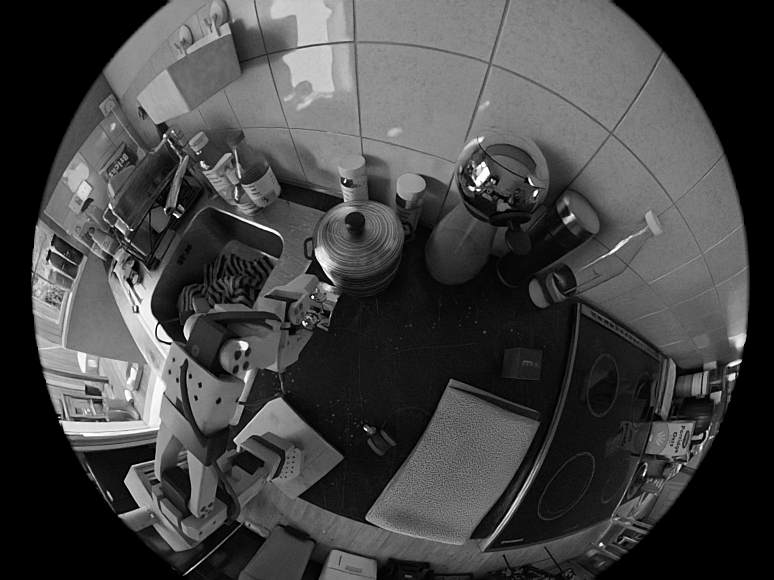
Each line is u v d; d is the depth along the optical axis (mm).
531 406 309
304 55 163
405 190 299
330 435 290
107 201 341
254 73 189
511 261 326
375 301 371
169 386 74
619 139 108
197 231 455
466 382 328
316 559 590
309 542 641
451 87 170
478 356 343
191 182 481
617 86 62
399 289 380
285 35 129
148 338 307
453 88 171
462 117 202
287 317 183
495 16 72
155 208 333
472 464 259
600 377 307
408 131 251
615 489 170
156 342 305
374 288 334
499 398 307
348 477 263
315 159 366
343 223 282
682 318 184
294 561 415
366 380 326
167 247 361
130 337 642
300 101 242
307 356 334
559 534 153
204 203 444
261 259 526
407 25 111
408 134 256
